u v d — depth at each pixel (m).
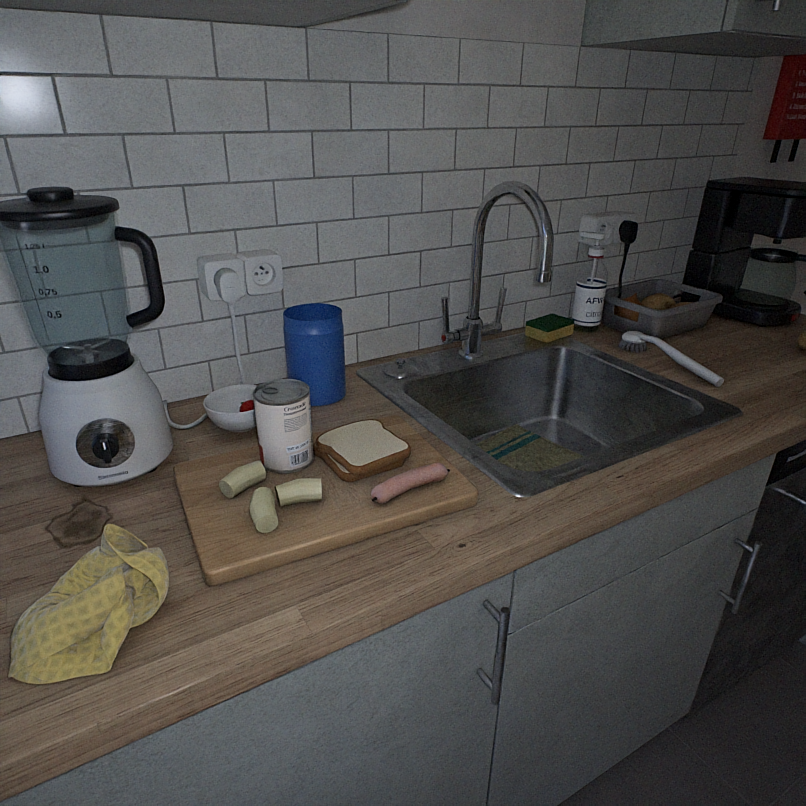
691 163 1.520
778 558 1.283
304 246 1.085
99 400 0.786
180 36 0.866
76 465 0.803
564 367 1.339
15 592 0.654
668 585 1.041
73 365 0.773
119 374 0.799
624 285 1.487
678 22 1.039
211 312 1.046
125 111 0.867
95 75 0.833
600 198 1.408
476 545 0.727
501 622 0.744
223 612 0.629
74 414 0.780
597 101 1.292
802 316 1.527
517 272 1.368
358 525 0.726
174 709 0.552
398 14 1.017
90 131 0.856
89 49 0.819
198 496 0.778
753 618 1.353
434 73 1.082
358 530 0.722
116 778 0.578
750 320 1.452
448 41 1.071
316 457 0.866
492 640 0.823
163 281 0.986
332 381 1.052
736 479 1.013
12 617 0.622
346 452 0.828
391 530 0.746
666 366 1.230
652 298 1.473
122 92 0.857
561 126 1.270
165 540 0.733
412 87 1.071
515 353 1.286
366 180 1.096
